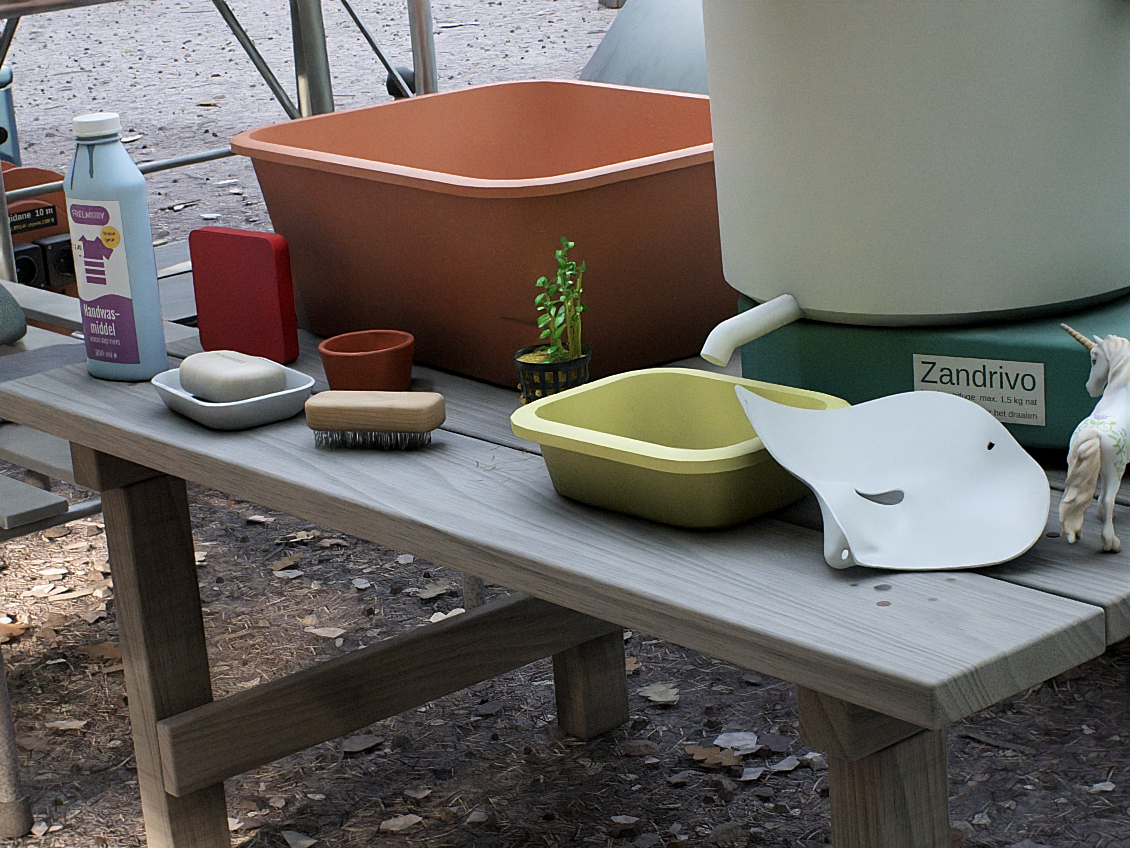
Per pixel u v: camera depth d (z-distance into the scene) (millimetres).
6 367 2550
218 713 1981
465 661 2136
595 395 1608
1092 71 1523
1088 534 1436
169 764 1966
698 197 1825
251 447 1737
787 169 1569
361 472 1660
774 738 2239
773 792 2128
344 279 1953
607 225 1780
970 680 1260
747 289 1634
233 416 1767
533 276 1771
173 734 1957
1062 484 1524
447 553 1538
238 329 1970
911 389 1578
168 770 1970
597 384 1614
